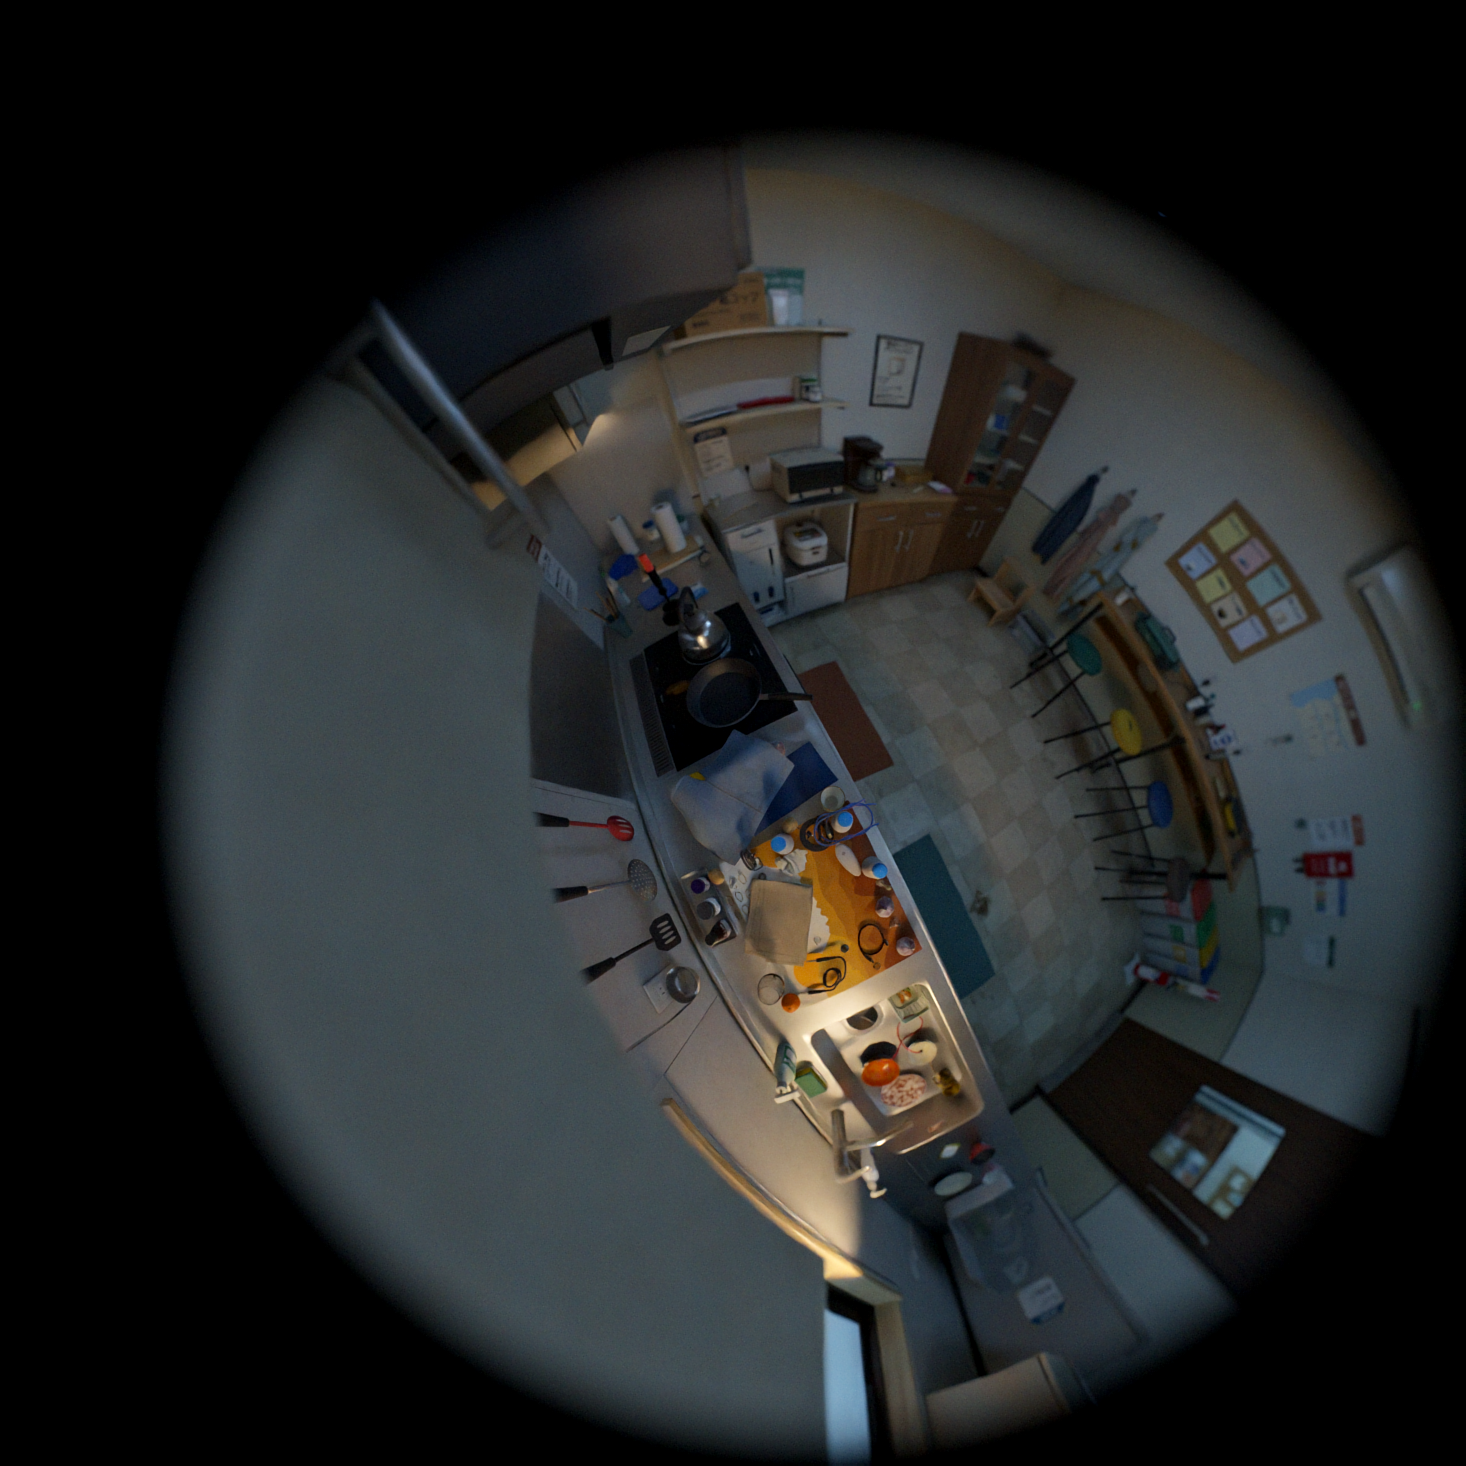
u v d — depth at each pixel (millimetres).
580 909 366
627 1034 306
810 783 779
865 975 685
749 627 884
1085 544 990
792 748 803
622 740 780
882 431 897
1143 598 896
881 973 686
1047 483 959
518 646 101
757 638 874
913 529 1371
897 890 730
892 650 1834
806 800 771
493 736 78
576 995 72
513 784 85
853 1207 340
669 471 790
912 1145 549
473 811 61
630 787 722
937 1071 763
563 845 390
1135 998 1242
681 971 494
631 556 977
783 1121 460
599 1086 55
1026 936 1465
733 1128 333
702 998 553
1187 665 816
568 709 529
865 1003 669
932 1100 712
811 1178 353
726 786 726
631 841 622
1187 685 856
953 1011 656
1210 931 840
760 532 1055
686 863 742
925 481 1172
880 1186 479
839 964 692
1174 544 540
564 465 496
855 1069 773
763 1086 510
